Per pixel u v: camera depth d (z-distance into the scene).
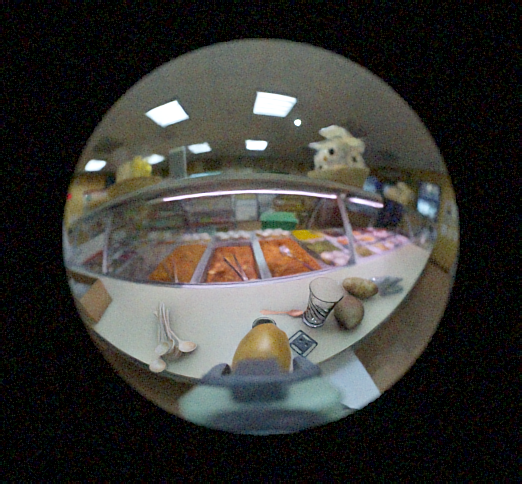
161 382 0.239
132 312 0.195
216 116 1.511
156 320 0.209
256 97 1.025
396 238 1.069
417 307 0.531
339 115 1.180
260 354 0.095
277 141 2.949
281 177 0.432
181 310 0.268
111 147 0.765
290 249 0.836
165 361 0.116
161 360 0.111
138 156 0.330
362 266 0.458
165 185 0.359
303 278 0.429
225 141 2.822
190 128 1.720
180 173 0.515
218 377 0.052
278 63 0.378
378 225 3.520
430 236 0.772
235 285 0.395
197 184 0.462
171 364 0.116
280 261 0.657
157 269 0.535
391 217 0.635
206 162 4.246
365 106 0.658
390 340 0.439
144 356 0.099
